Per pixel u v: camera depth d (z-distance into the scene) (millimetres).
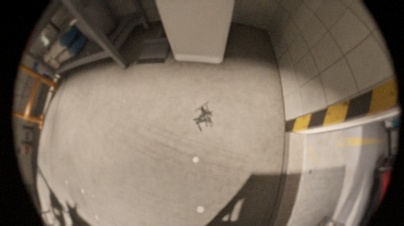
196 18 350
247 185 488
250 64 650
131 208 437
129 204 443
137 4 476
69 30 282
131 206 441
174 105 582
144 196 464
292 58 488
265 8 555
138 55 651
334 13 123
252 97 596
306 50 362
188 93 597
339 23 125
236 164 515
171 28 403
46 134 495
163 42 693
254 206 456
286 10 427
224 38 452
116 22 468
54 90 624
